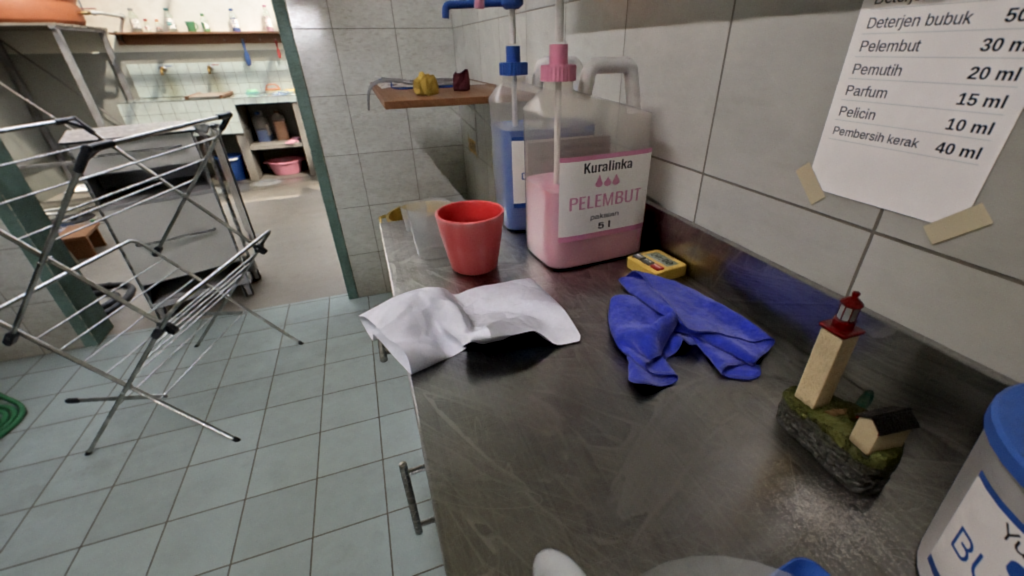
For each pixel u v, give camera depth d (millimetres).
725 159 588
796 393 393
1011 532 220
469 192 2214
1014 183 327
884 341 416
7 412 1602
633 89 654
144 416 1590
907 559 299
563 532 320
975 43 332
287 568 1112
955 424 374
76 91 4115
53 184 4152
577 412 425
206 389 1712
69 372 1819
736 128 561
